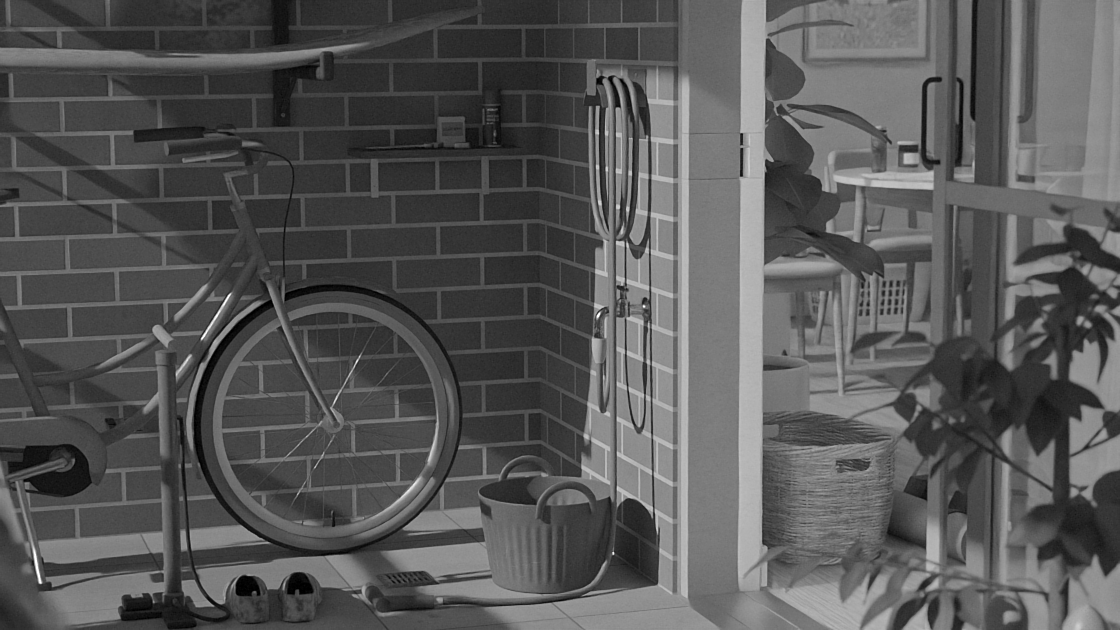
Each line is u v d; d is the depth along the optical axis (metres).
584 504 4.791
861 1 9.425
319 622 4.607
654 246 4.820
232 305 5.050
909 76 9.573
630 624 4.577
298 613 4.599
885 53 9.493
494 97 5.475
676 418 4.762
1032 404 2.413
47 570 5.070
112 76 5.265
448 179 5.563
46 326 5.293
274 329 5.471
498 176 5.604
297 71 5.091
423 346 5.208
